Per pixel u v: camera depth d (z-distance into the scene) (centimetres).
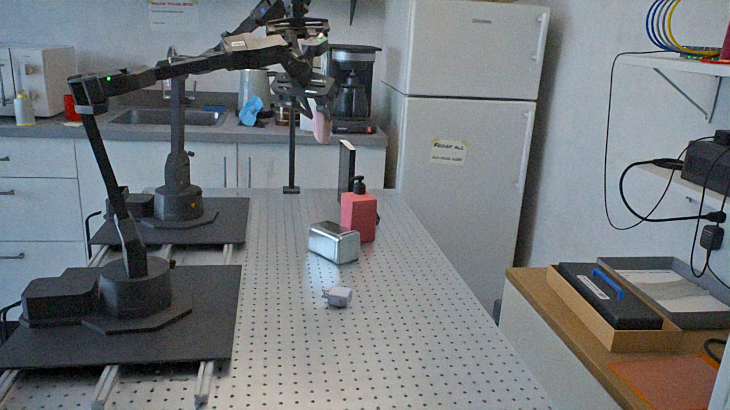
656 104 167.8
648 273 152.8
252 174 223.0
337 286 120.6
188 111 256.1
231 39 104.4
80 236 220.5
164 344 96.8
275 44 104.0
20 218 214.9
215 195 187.5
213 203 171.2
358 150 226.5
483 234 241.2
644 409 97.5
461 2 209.6
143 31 255.7
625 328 115.6
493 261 246.1
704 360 113.5
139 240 100.2
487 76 219.8
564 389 122.0
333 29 267.8
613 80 189.4
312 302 119.7
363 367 98.0
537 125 244.7
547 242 234.9
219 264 135.4
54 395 86.5
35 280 105.3
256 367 96.3
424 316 116.6
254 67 104.6
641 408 97.7
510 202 238.4
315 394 90.2
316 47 114.0
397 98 233.6
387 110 255.0
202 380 89.3
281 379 93.4
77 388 88.4
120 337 98.1
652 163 145.2
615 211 187.8
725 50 115.0
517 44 217.6
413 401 89.9
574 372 118.0
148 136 210.1
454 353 103.9
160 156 215.5
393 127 241.4
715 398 84.3
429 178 229.5
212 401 87.2
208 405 86.2
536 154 245.5
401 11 227.2
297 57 108.9
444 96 226.5
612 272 144.7
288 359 99.1
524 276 148.2
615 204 187.8
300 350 102.0
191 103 266.9
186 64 98.1
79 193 215.7
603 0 195.7
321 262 139.9
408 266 140.6
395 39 238.5
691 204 153.3
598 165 197.9
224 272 125.3
